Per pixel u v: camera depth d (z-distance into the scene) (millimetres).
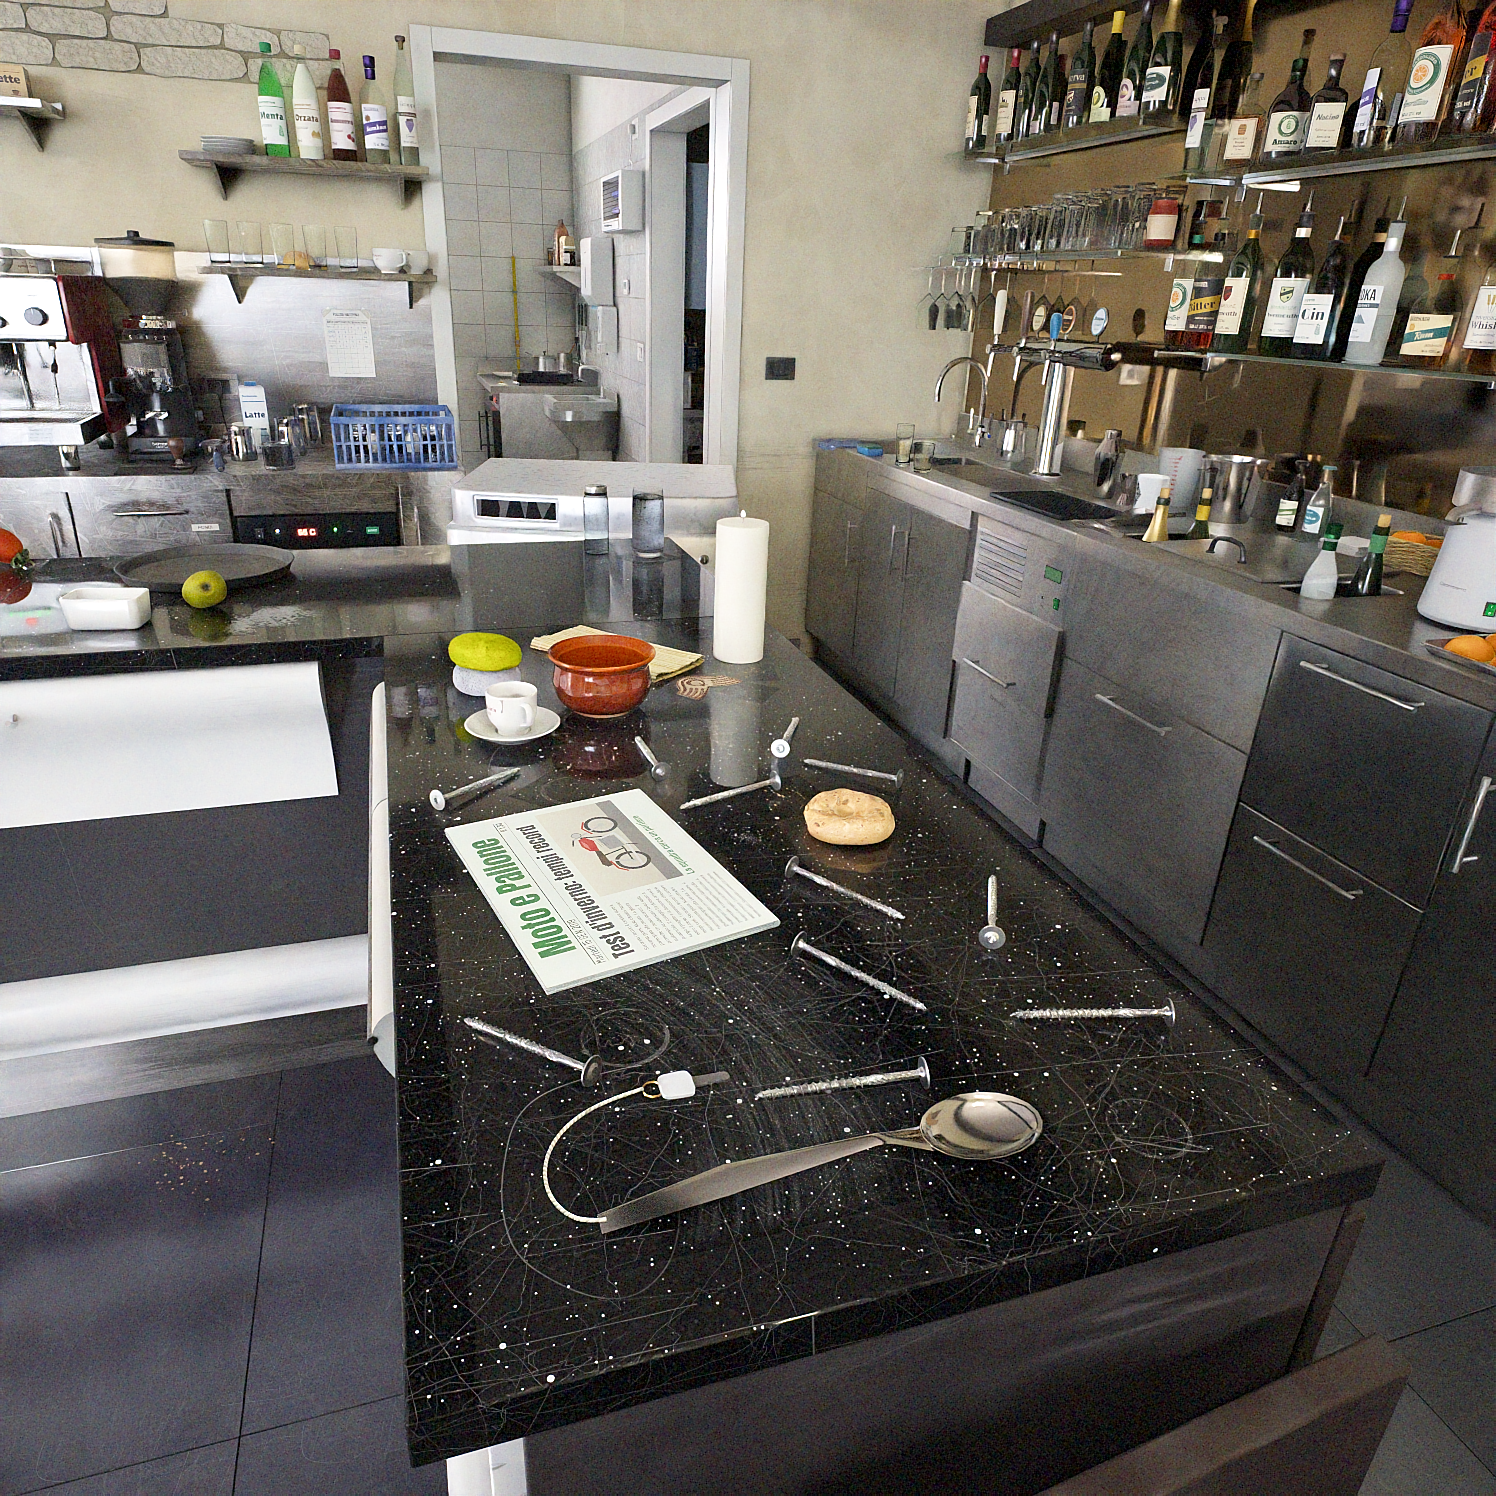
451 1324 549
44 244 3132
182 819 1693
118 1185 1774
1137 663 2419
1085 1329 652
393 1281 1621
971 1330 615
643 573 2019
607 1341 543
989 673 3014
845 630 4014
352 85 3207
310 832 1768
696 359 6131
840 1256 596
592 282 5621
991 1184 648
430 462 3133
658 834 1038
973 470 3495
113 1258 1642
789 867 971
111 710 1516
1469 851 1690
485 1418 515
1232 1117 709
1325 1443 643
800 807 1117
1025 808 3053
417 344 3537
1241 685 2122
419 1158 652
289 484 2979
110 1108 1936
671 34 3412
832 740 1289
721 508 2582
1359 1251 1733
